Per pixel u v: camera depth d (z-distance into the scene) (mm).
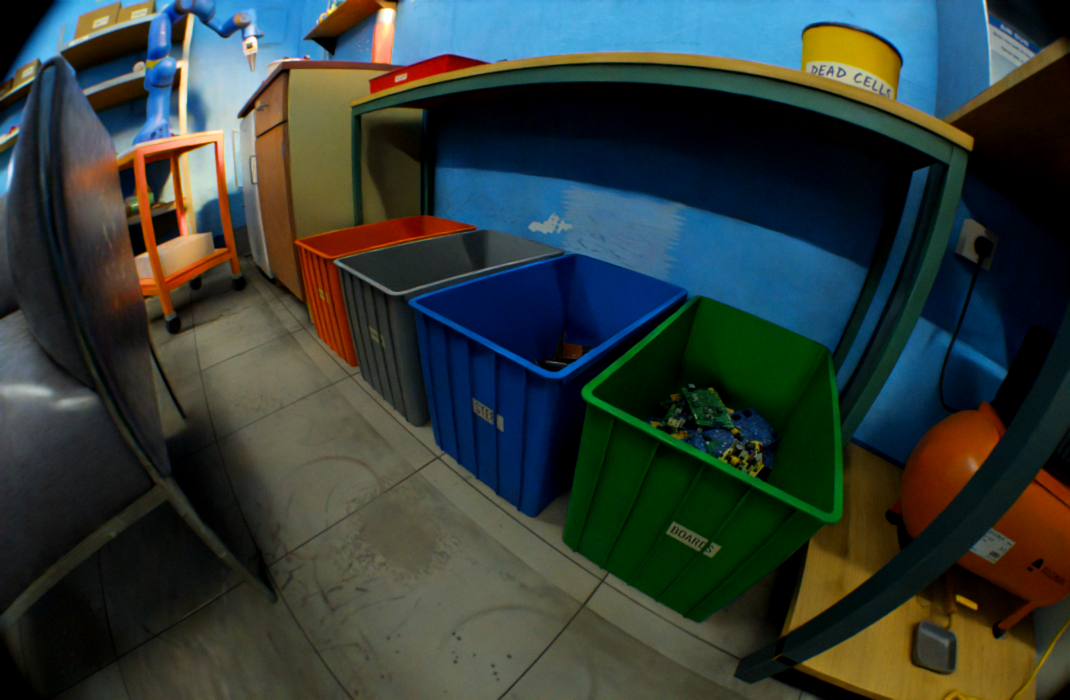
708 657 402
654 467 378
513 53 795
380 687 329
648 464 374
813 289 625
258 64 1382
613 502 445
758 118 523
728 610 469
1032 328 200
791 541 300
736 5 439
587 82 451
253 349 946
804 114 388
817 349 611
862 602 220
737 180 637
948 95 230
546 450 505
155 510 422
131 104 786
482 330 728
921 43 238
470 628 431
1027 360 204
